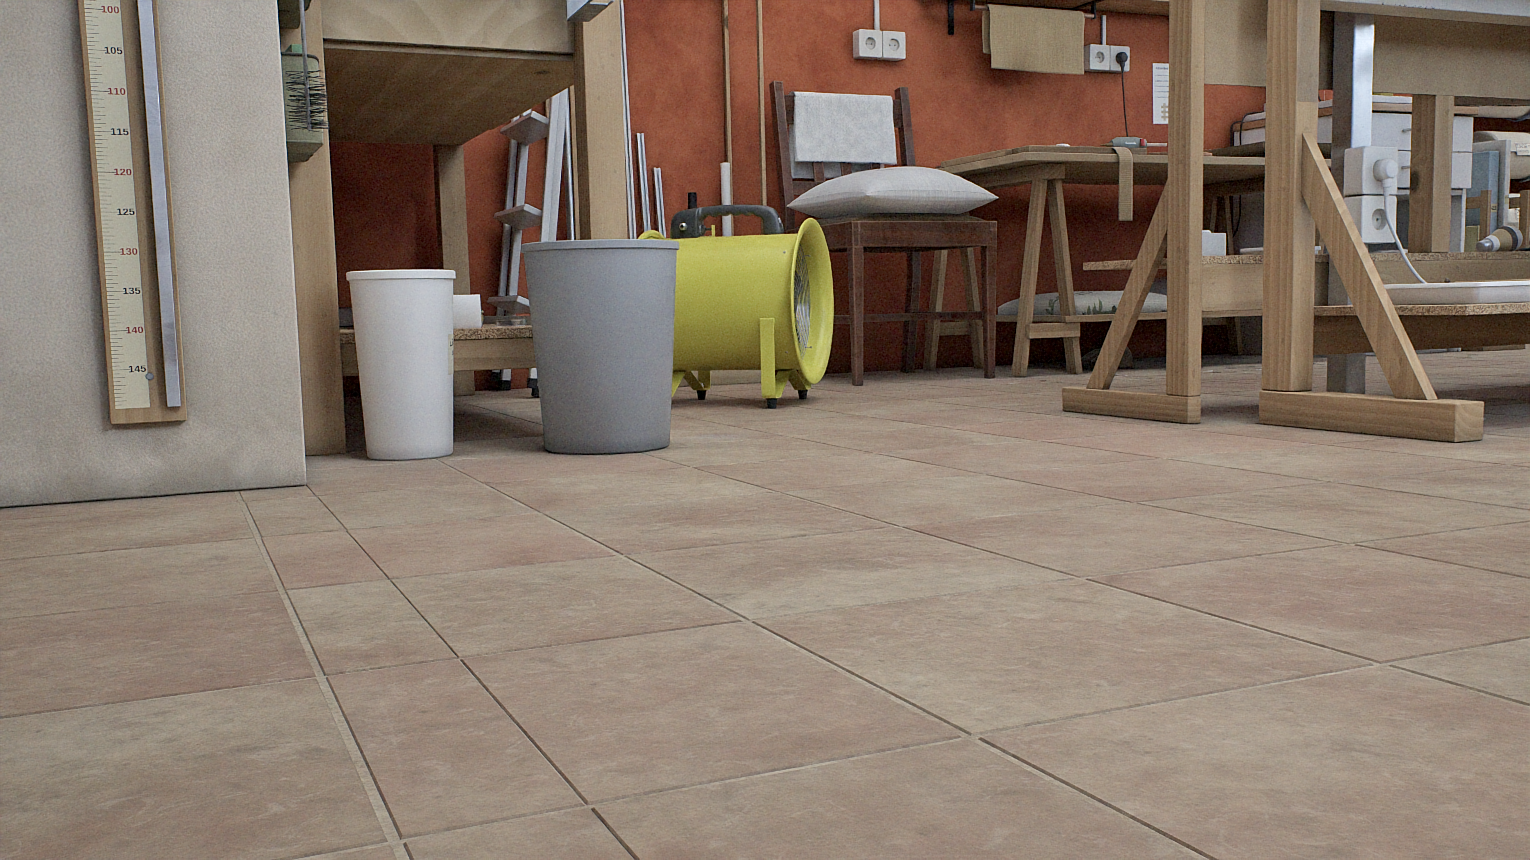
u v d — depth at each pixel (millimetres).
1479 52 2640
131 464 1768
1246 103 4997
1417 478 1671
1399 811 615
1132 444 2119
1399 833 591
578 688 841
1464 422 2036
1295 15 2266
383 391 2128
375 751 731
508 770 695
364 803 655
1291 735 722
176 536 1460
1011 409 2826
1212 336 5022
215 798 667
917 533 1364
